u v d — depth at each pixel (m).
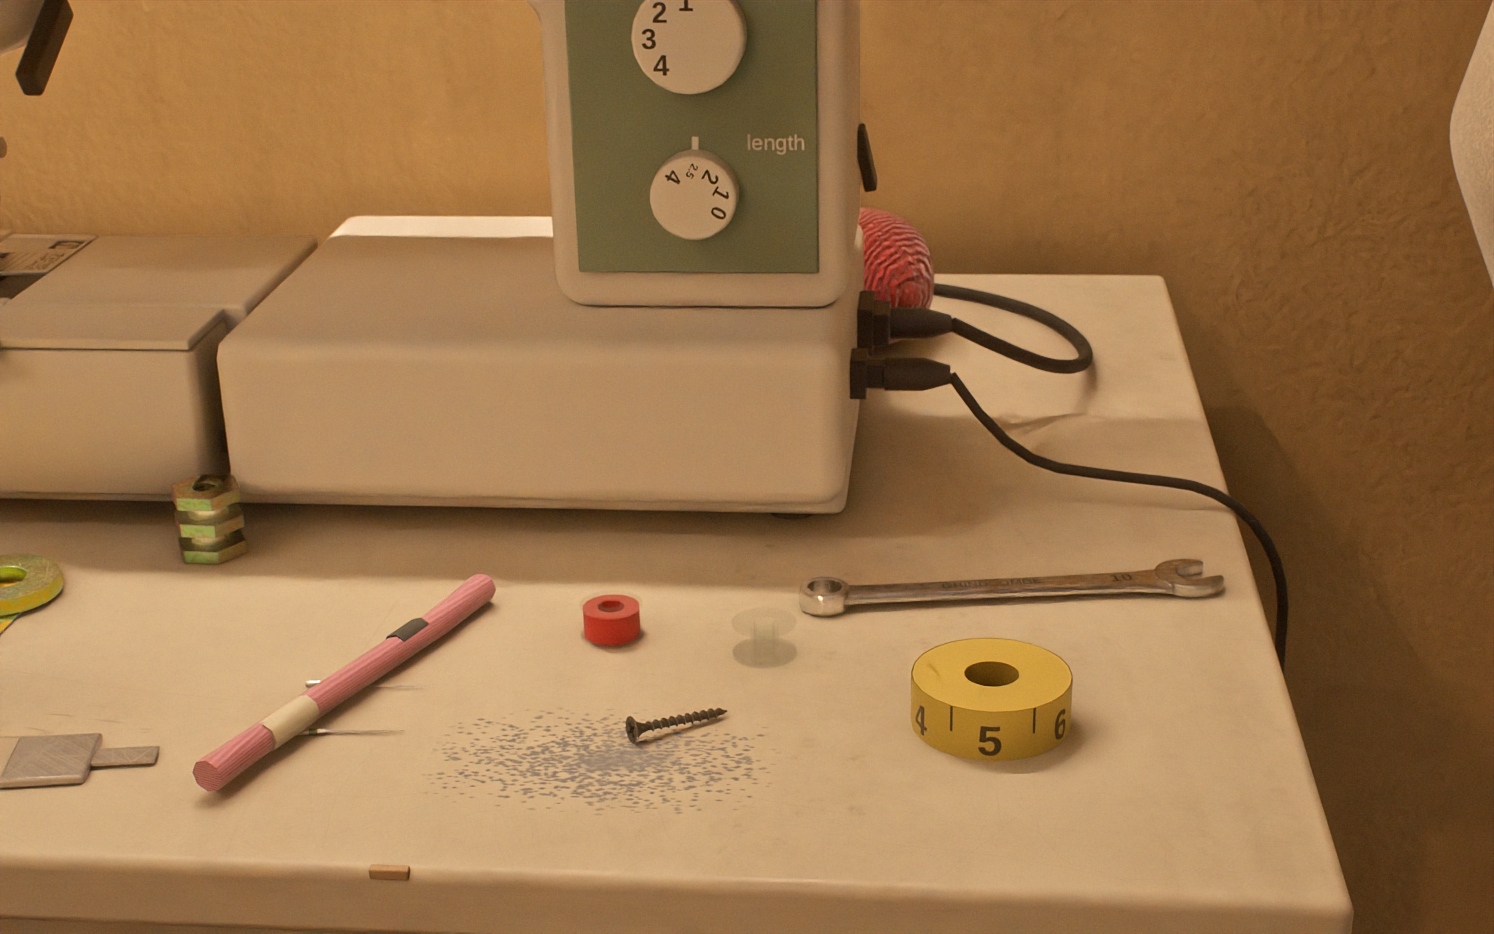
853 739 0.604
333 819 0.570
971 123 1.027
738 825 0.562
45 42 0.774
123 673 0.654
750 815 0.567
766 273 0.734
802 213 0.721
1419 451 1.069
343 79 1.051
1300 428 1.070
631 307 0.748
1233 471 1.083
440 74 1.045
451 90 1.047
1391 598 1.101
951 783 0.580
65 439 0.745
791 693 0.631
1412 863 1.161
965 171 1.037
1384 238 1.028
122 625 0.686
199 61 1.055
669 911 0.542
